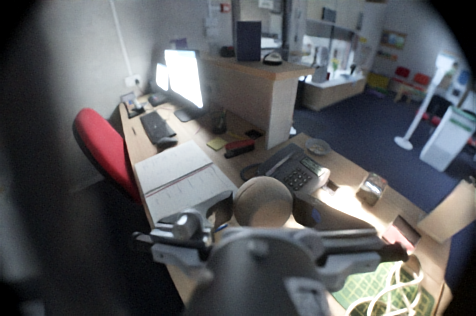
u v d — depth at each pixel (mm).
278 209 154
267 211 150
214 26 1490
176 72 939
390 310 247
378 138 2064
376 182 513
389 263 340
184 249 93
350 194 537
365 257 70
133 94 1031
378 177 539
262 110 815
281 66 602
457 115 1123
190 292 349
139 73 1377
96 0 827
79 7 787
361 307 280
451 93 2563
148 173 650
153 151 784
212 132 875
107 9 915
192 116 1015
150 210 518
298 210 147
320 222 100
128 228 1247
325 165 656
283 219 163
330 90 2550
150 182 612
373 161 1704
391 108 2969
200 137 850
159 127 929
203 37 1506
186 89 914
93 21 909
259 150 748
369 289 306
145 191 579
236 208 159
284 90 593
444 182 1338
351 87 3022
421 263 315
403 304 255
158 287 921
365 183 510
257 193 148
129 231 1226
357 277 334
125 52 1189
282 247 60
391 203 486
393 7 2905
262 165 584
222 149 766
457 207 282
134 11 1039
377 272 331
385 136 2104
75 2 748
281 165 600
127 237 1186
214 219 143
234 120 970
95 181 1651
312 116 2562
